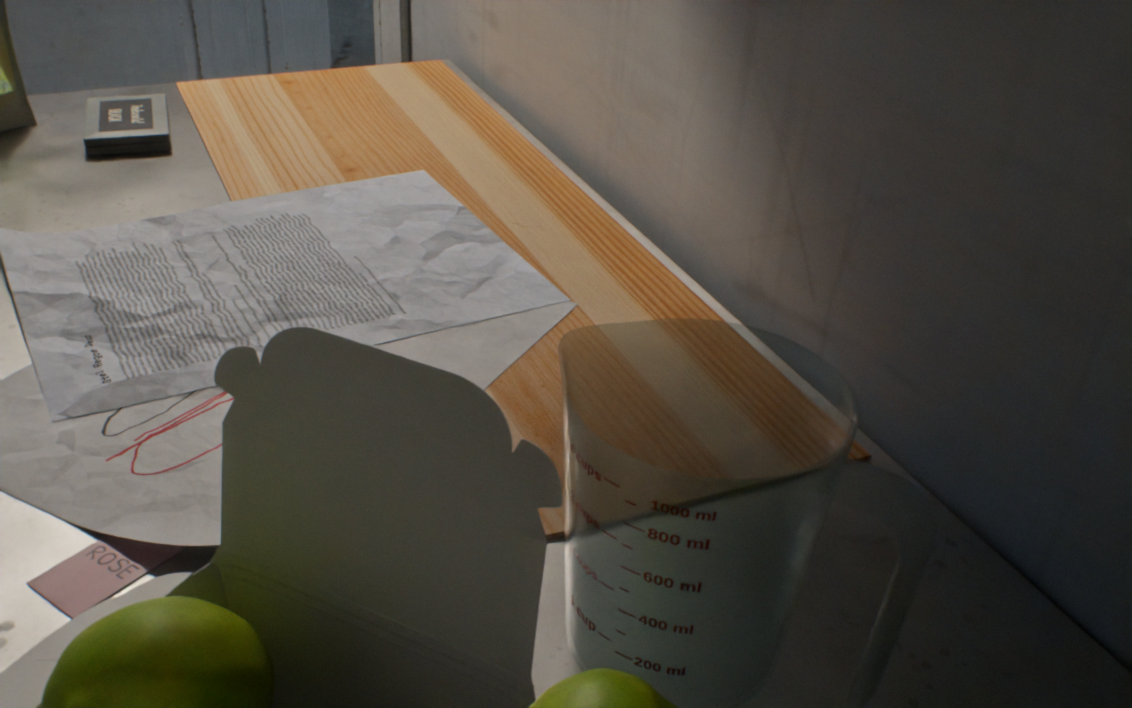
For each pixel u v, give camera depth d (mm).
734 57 721
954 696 487
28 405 638
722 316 758
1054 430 534
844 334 671
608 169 924
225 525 398
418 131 1012
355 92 1092
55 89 2224
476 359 693
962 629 521
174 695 319
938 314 592
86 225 835
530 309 748
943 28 549
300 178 915
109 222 840
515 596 349
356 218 854
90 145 936
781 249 715
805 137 668
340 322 723
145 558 538
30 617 504
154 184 901
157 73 2289
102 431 620
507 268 796
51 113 1022
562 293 767
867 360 656
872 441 644
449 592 362
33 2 2123
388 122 1028
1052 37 490
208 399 651
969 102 542
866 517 586
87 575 526
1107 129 474
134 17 2212
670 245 851
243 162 937
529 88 1044
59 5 2145
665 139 826
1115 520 511
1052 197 507
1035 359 536
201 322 722
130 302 740
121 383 660
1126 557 509
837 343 679
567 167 964
